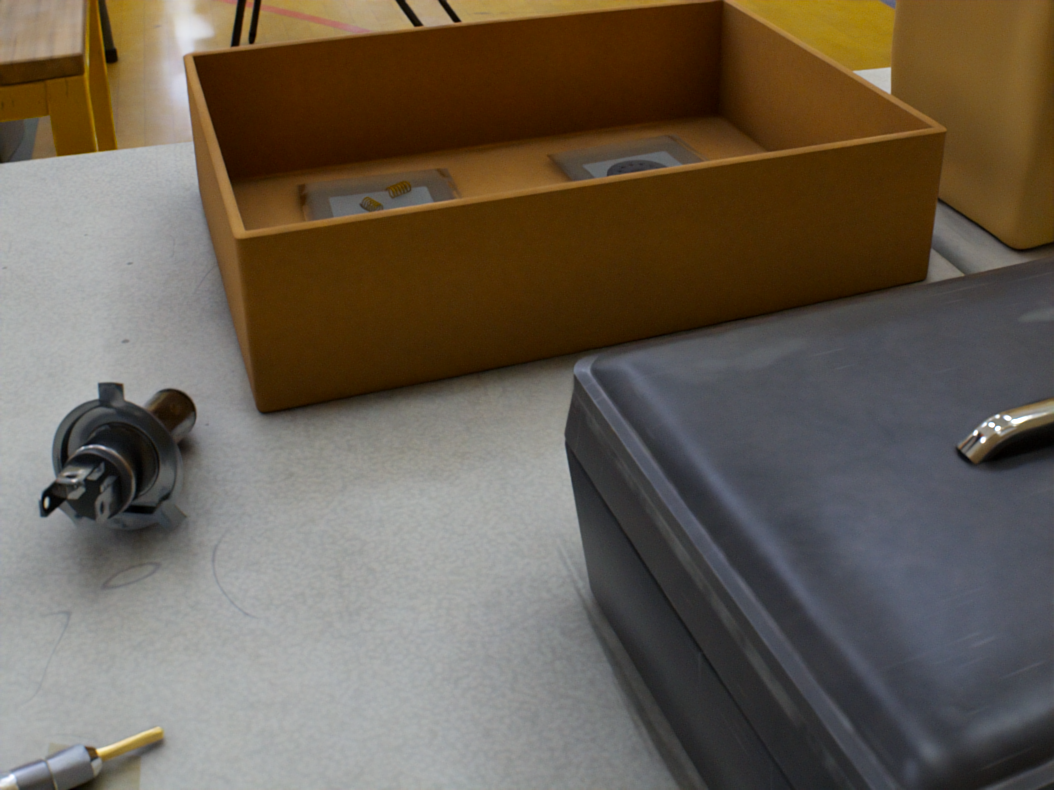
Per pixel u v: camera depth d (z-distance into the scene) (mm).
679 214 475
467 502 397
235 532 378
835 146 493
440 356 456
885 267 529
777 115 638
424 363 454
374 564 369
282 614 347
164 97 2756
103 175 611
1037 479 283
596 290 473
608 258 469
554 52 645
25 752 292
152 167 622
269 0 3451
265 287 417
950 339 339
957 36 577
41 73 794
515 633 346
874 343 336
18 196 585
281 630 341
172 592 351
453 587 361
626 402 311
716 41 682
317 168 616
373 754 303
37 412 427
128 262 531
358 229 423
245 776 294
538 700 323
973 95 573
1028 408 295
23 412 427
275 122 598
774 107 640
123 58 2987
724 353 329
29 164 620
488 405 447
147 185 602
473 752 306
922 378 321
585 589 363
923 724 216
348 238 422
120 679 319
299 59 591
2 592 344
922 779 208
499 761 304
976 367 326
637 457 296
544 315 467
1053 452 293
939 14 586
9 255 531
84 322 484
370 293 434
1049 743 215
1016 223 562
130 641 332
